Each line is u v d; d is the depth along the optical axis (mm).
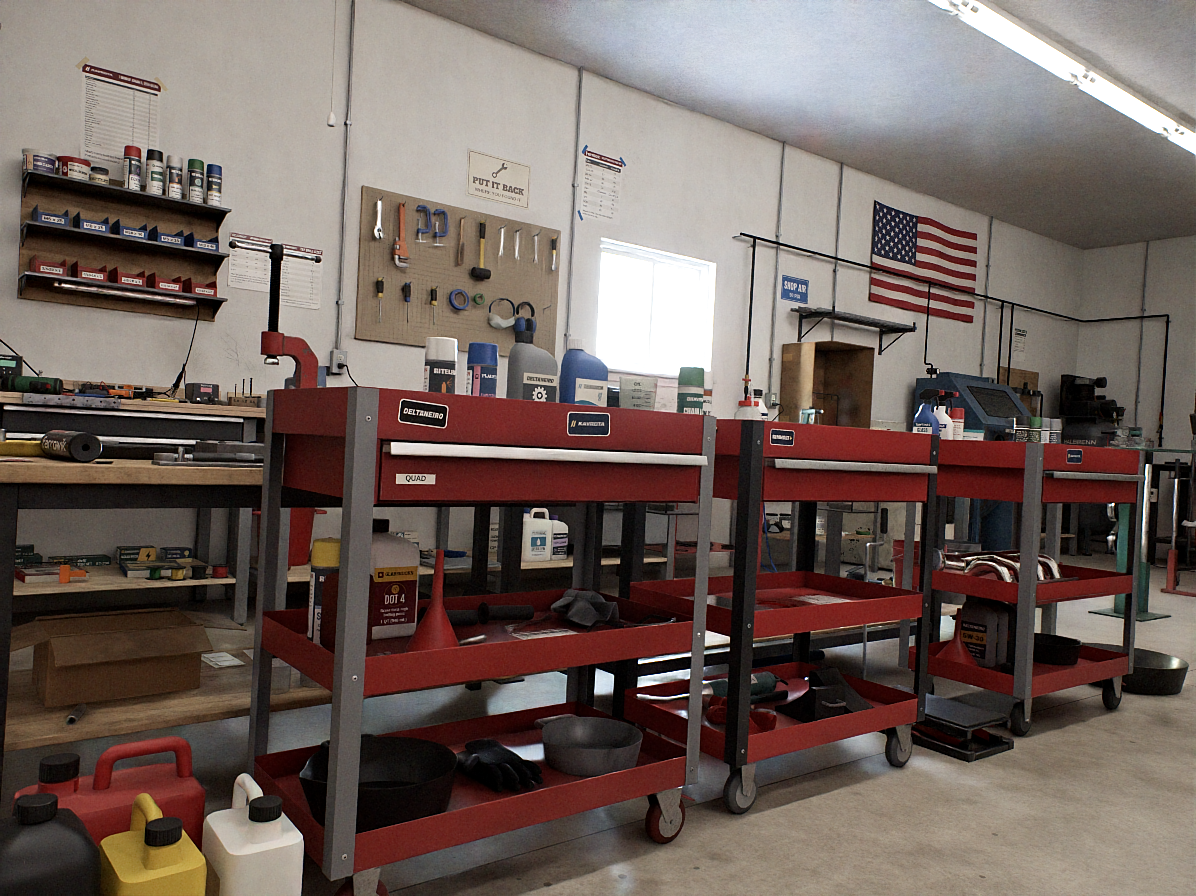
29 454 1902
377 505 2111
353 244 4660
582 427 1691
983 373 8395
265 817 1351
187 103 4163
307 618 1819
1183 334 8721
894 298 7498
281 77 4413
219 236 4264
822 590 2737
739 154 6345
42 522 3879
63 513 3924
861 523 6840
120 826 1471
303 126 4484
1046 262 9010
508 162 5201
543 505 2397
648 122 5830
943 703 2775
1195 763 2657
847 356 6816
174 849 1273
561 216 5443
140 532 4108
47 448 1855
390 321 4773
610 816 2035
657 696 2440
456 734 2038
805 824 2051
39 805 1219
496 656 1596
